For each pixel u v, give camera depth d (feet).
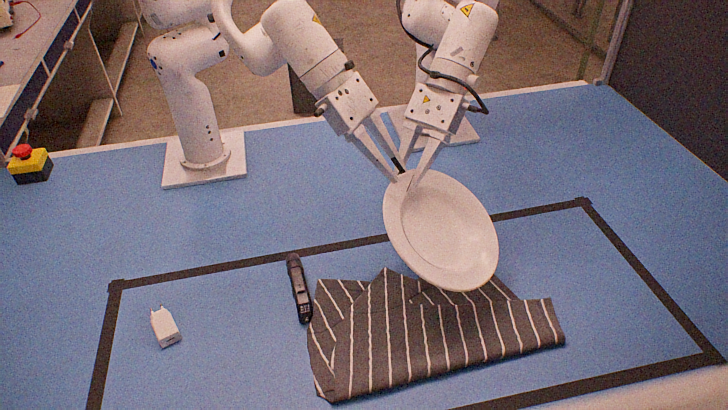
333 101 2.473
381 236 3.472
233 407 2.575
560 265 3.233
